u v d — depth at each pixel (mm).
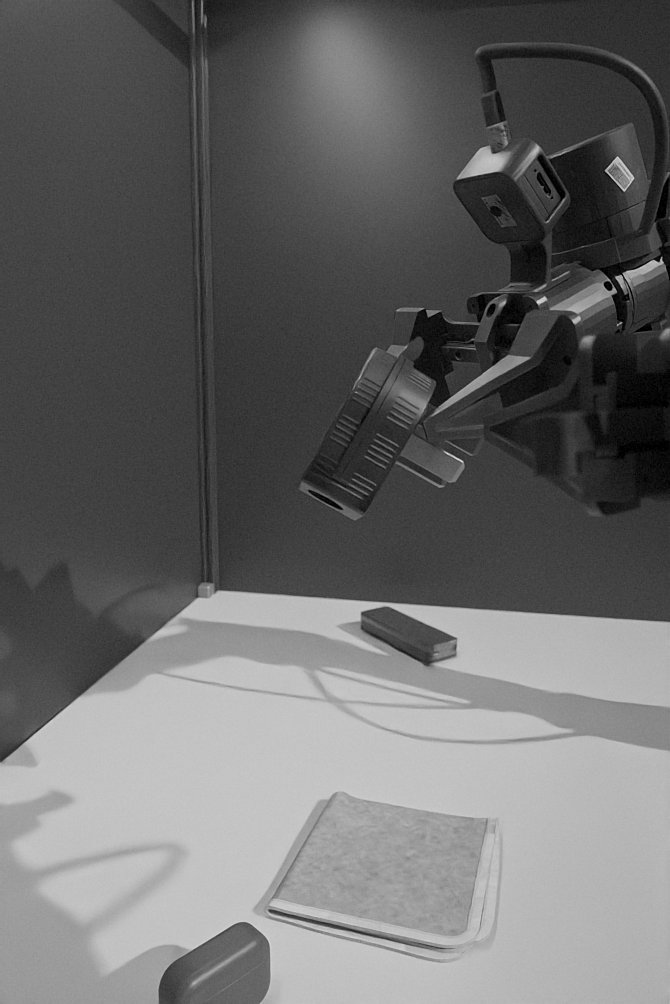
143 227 872
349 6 937
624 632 963
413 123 948
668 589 992
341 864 508
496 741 691
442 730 711
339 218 990
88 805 588
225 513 1103
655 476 244
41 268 678
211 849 537
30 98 646
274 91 976
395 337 447
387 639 915
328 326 1020
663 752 669
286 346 1038
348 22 941
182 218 980
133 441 875
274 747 679
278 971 428
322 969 430
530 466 297
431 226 968
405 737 698
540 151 371
